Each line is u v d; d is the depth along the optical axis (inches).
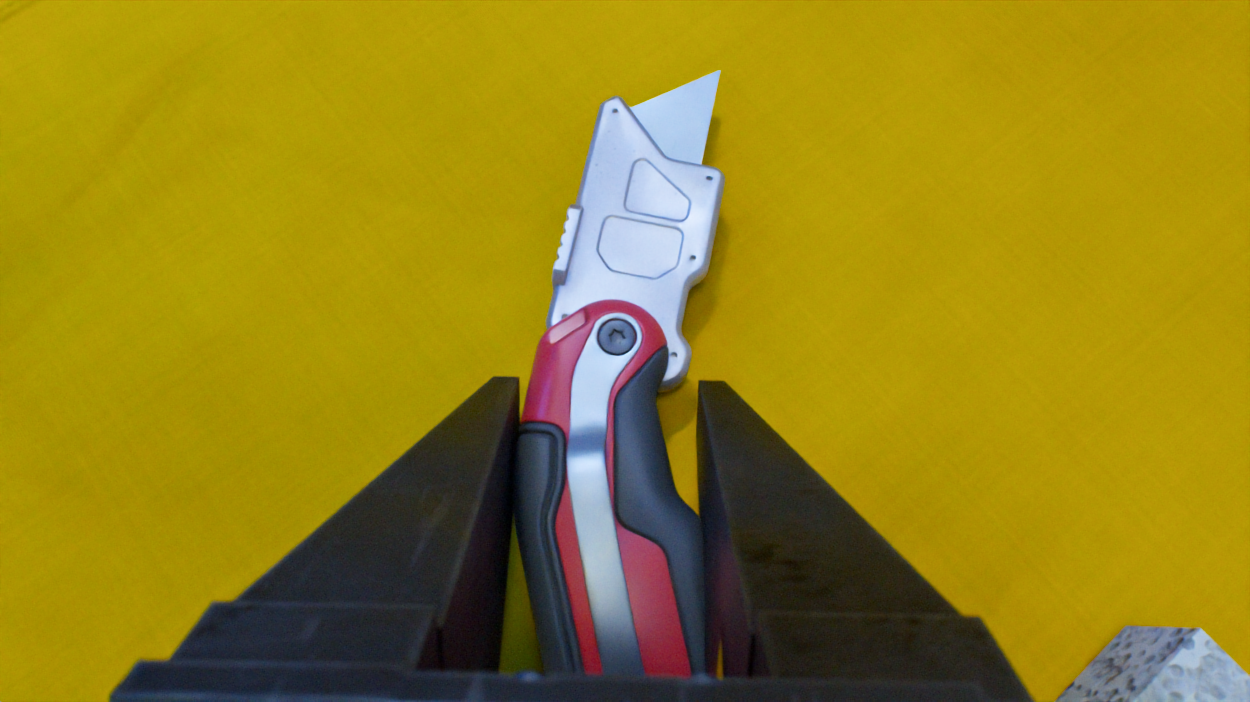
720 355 7.10
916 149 7.67
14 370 7.07
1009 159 7.64
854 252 7.38
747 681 3.10
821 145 7.69
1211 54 7.96
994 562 6.61
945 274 7.32
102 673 6.38
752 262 7.35
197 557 6.62
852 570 4.23
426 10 8.12
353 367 7.07
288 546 6.65
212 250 7.39
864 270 7.33
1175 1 8.14
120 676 6.37
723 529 4.81
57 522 6.70
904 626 3.65
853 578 4.16
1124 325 7.18
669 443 6.88
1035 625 6.47
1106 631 6.46
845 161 7.64
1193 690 5.50
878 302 7.24
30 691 6.34
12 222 7.46
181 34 8.04
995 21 8.07
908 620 3.69
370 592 3.99
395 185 7.57
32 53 7.97
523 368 7.07
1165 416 6.95
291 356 7.10
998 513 6.72
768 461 5.29
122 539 6.66
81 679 6.36
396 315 7.21
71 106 7.81
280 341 7.14
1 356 7.10
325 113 7.79
